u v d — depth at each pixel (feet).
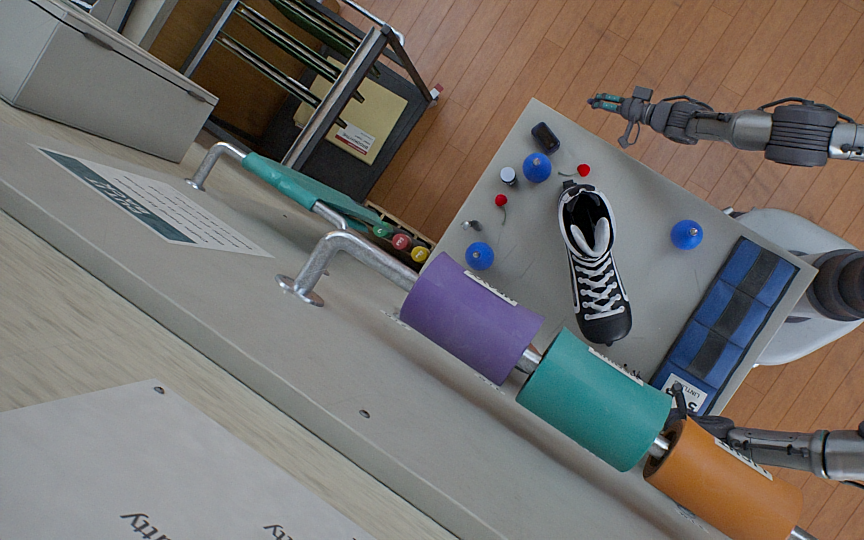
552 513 1.798
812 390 6.690
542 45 7.142
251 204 3.765
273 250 2.887
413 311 2.298
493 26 7.222
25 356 1.105
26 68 2.731
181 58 5.690
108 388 1.157
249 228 3.031
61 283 1.453
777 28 6.804
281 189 3.110
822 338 5.891
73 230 1.605
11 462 0.851
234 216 3.085
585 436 2.213
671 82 6.943
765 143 3.368
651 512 2.560
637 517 2.346
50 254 1.565
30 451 0.891
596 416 2.174
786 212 5.986
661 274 4.385
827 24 6.736
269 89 7.173
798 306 5.201
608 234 3.492
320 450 1.456
